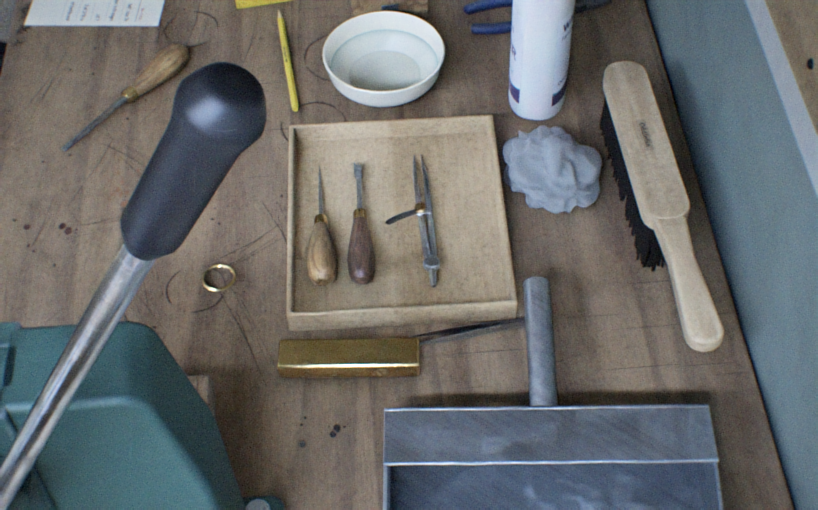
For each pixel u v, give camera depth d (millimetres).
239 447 1028
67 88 1311
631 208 1169
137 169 1232
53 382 607
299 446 1027
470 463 940
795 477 985
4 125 1278
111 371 710
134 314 1119
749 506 981
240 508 884
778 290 995
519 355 1079
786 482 1008
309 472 1012
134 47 1349
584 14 1363
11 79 1322
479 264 1138
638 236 1139
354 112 1276
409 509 985
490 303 1085
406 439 954
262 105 476
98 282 1143
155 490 773
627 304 1110
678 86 1271
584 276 1132
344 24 1299
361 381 1066
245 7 1384
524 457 941
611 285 1124
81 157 1246
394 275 1132
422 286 1123
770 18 970
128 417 709
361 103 1256
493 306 1087
